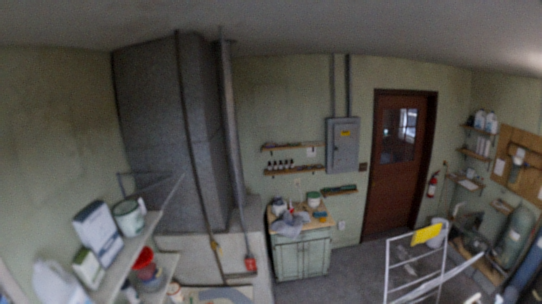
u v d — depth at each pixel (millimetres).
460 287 1600
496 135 1847
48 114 454
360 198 2454
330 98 2034
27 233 298
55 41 401
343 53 1861
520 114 1413
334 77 1922
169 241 1166
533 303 572
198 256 1223
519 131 1451
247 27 899
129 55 832
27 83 327
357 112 2111
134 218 789
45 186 428
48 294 234
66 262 446
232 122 1282
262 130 2058
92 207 605
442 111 2230
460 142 2420
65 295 288
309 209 2181
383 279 2052
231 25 839
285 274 2076
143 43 826
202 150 1031
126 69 851
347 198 2429
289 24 895
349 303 1830
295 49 1620
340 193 2221
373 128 2172
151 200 1083
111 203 818
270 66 1876
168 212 1118
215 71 1302
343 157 2120
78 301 327
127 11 455
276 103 1992
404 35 987
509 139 1624
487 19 439
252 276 1227
